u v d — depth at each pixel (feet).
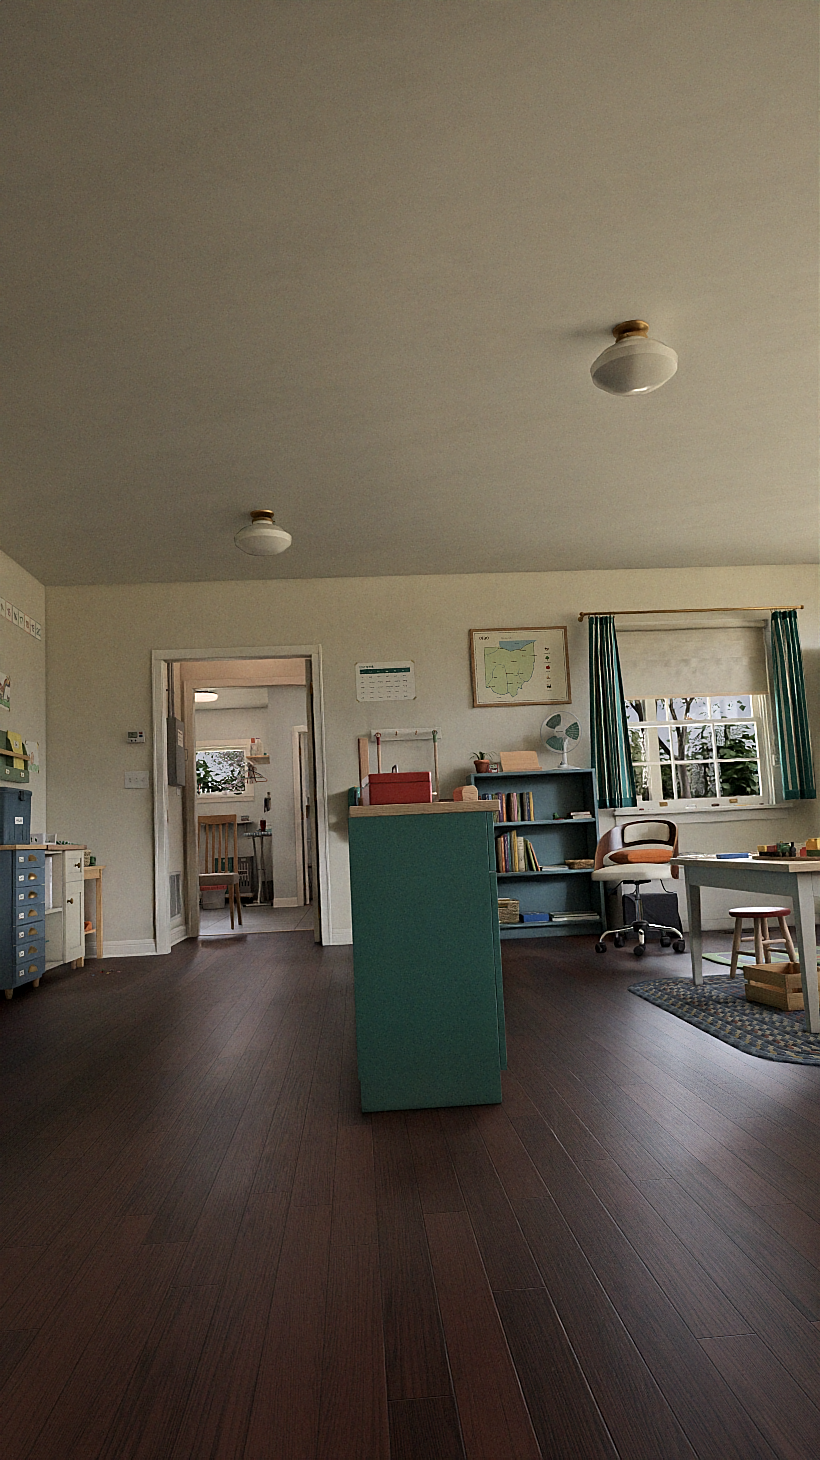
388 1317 4.583
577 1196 6.006
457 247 10.424
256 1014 13.225
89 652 22.492
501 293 11.351
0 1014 14.256
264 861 39.440
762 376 13.768
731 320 12.199
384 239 10.224
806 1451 3.443
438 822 8.458
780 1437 3.530
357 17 7.441
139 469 16.022
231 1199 6.242
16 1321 4.711
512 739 22.896
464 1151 6.984
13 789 16.595
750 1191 5.942
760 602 23.701
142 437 14.797
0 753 19.216
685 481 17.802
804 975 10.337
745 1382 3.895
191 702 26.662
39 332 11.695
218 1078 9.597
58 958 18.620
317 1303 4.759
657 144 8.990
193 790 26.381
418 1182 6.392
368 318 11.754
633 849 22.771
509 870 21.680
